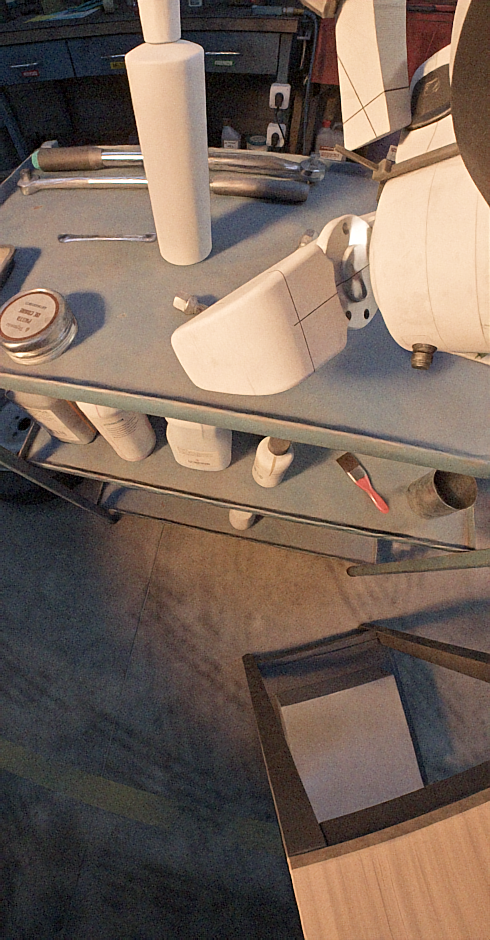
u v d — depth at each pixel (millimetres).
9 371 302
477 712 852
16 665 948
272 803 792
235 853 741
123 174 440
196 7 968
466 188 89
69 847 746
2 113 1373
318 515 568
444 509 493
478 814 200
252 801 796
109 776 827
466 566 503
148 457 619
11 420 1143
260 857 735
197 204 290
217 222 381
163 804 797
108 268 354
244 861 732
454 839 195
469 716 850
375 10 83
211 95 1648
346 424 269
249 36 996
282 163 396
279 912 678
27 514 1140
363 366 292
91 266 356
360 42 90
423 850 193
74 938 663
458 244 96
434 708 868
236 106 1682
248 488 591
